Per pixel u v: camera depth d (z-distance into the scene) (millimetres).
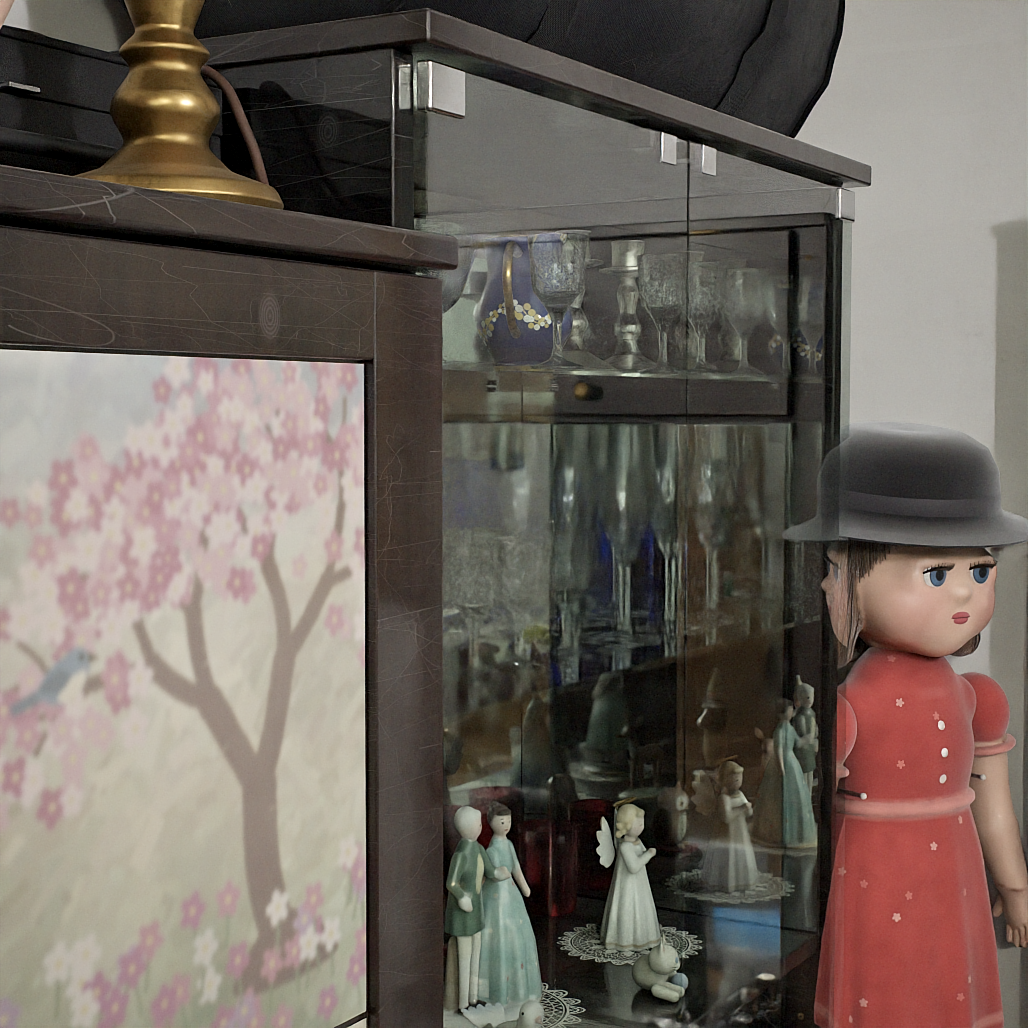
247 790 904
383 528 991
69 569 791
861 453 1776
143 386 829
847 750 1775
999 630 1988
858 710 1793
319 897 961
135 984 837
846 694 1802
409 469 1011
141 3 883
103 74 989
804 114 1706
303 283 921
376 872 997
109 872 819
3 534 757
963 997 1802
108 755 816
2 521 756
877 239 2037
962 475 1759
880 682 1807
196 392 861
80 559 797
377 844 996
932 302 2008
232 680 891
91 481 801
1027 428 1960
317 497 948
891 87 2019
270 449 912
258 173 1034
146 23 887
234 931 899
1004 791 1917
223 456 880
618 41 1340
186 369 854
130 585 825
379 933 1000
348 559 974
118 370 814
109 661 815
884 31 2020
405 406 1006
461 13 1167
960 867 1818
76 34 1324
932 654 1798
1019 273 1956
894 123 2020
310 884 953
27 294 756
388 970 1009
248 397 895
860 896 1794
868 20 2029
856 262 2051
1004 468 1975
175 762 856
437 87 1048
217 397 875
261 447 905
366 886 999
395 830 1010
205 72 1054
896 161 2021
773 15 1522
